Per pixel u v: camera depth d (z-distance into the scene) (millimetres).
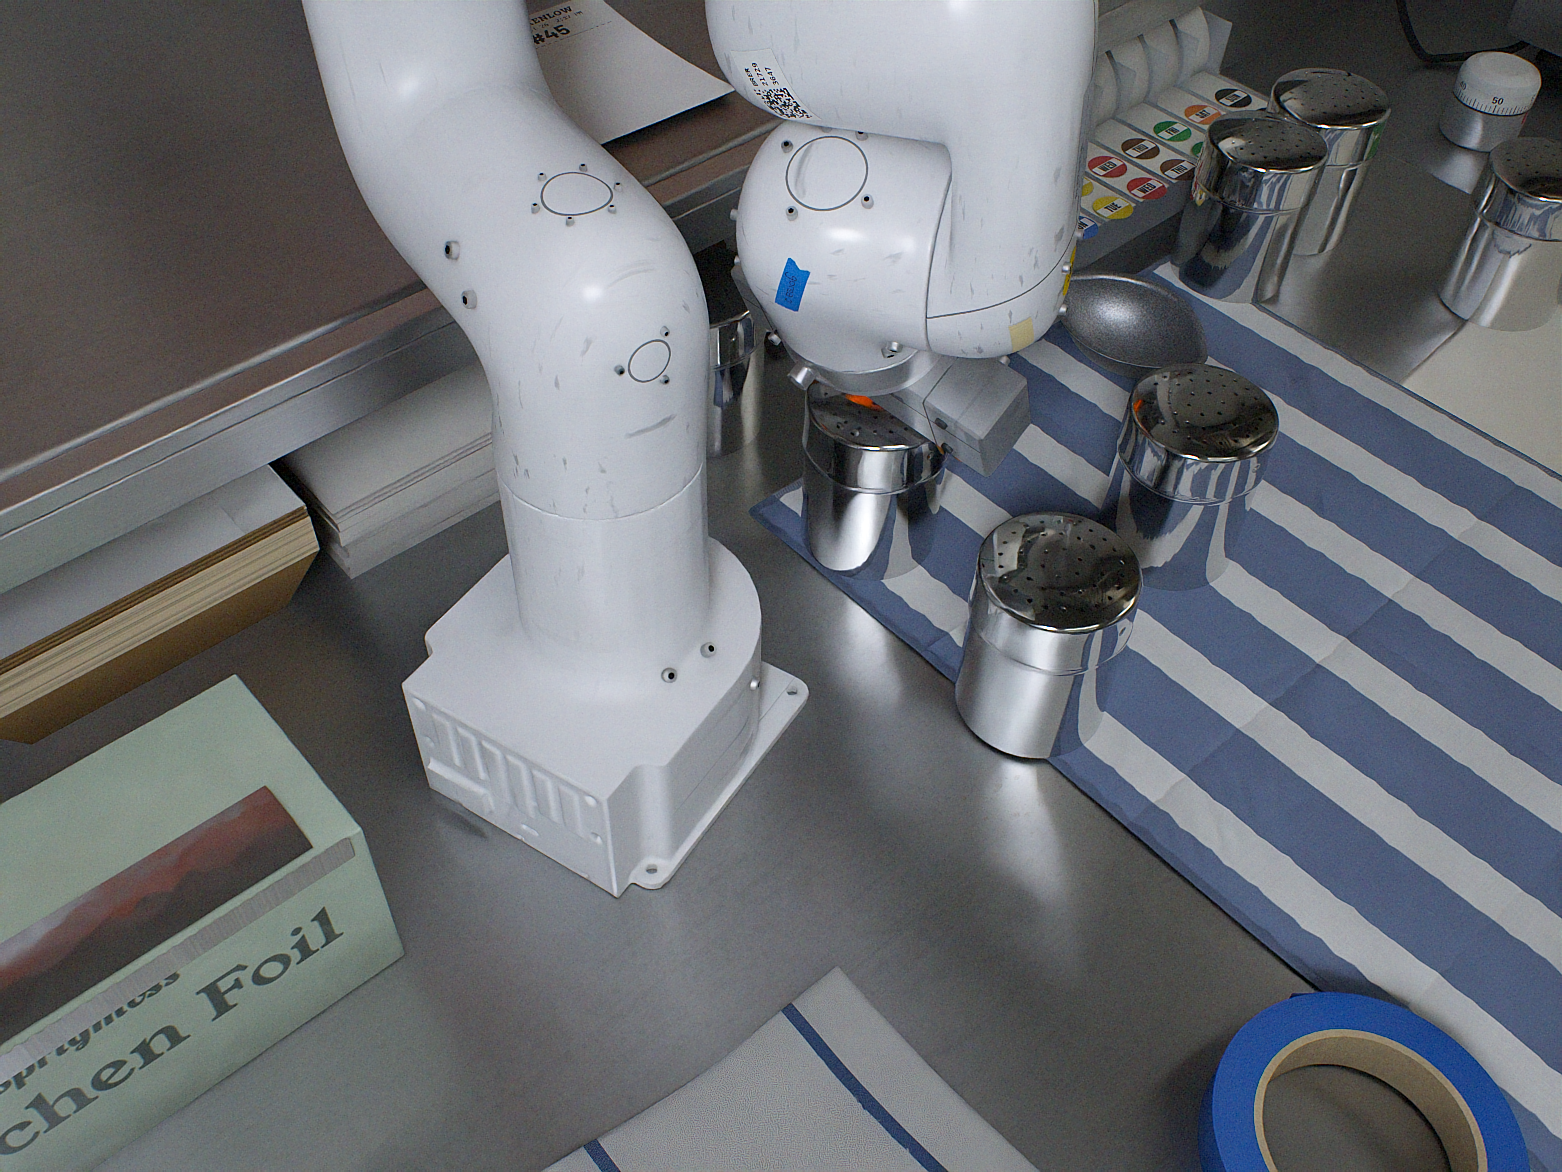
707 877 631
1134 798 660
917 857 640
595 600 561
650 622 577
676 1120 555
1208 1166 544
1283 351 875
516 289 469
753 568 751
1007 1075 575
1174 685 704
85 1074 508
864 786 664
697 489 552
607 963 603
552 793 589
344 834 531
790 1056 573
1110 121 981
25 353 567
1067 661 619
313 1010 581
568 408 486
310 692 693
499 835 643
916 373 601
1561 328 896
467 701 597
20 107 683
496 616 627
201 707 568
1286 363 868
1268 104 907
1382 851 645
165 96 692
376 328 584
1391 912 625
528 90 524
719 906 622
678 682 604
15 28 732
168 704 686
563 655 592
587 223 465
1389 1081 573
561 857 627
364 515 719
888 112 464
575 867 626
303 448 737
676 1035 583
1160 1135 561
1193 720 690
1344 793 665
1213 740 683
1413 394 851
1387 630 730
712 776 631
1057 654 615
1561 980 606
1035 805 659
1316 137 861
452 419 753
